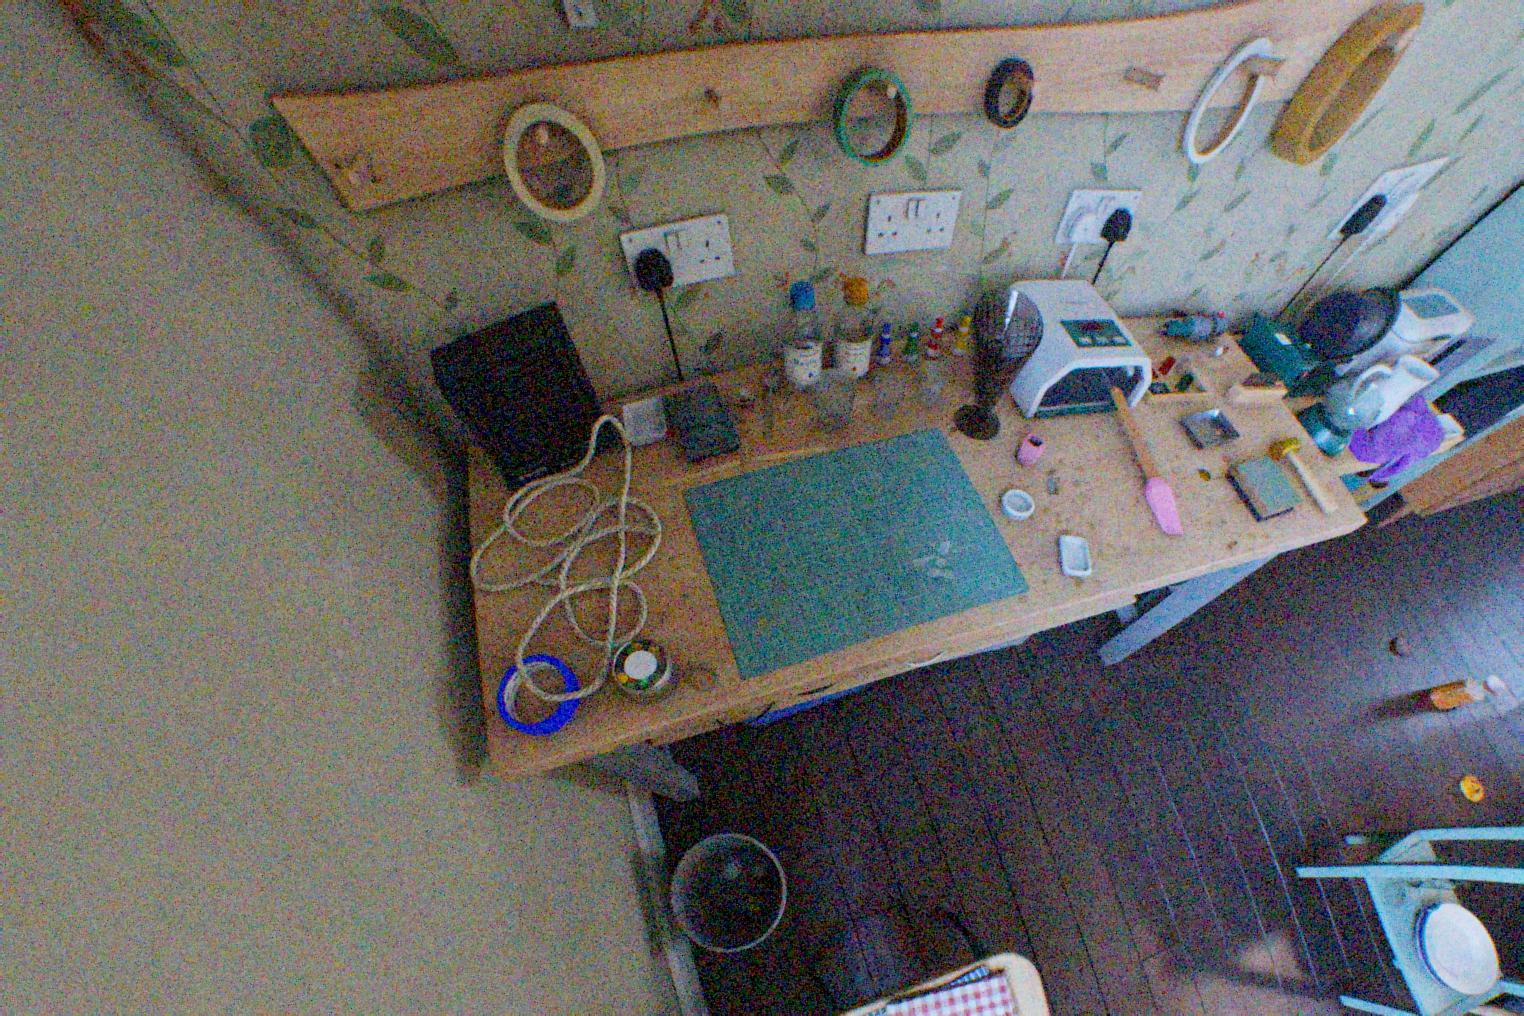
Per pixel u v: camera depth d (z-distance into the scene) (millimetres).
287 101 341
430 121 370
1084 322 645
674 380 769
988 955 830
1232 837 1330
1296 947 1234
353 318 499
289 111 345
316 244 425
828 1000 969
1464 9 545
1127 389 721
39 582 210
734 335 726
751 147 483
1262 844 1324
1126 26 439
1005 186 589
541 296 572
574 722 571
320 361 443
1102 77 471
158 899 219
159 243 309
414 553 574
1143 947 1243
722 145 473
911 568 636
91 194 284
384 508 526
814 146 498
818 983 1082
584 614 611
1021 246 688
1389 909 1039
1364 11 496
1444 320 778
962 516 662
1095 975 1225
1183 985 1211
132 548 247
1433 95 611
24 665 198
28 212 255
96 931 195
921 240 643
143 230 302
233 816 272
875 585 628
